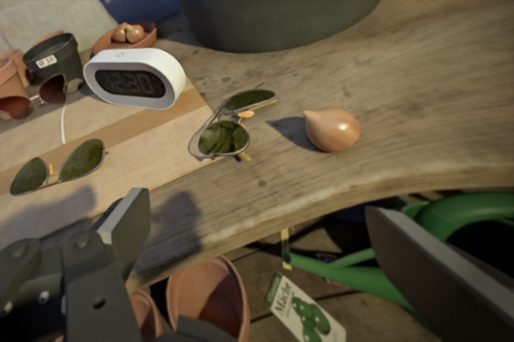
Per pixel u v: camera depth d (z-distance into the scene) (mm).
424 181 231
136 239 111
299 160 256
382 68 314
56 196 314
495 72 280
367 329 678
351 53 350
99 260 79
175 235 238
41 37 629
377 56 331
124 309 58
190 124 335
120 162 323
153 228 250
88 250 83
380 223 98
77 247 85
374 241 104
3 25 633
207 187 265
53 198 313
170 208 260
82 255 82
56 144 395
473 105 258
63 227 279
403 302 639
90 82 422
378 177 227
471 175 230
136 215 112
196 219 243
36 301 82
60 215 290
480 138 237
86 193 303
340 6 362
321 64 351
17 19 632
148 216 127
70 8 642
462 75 283
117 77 387
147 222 125
